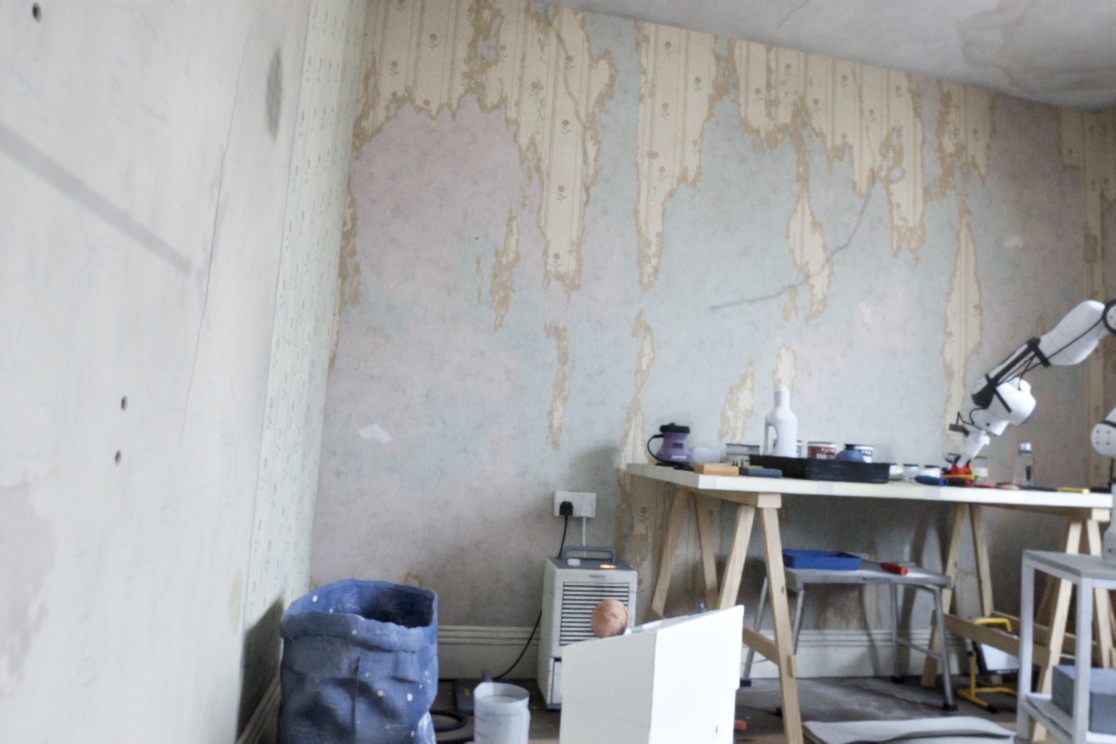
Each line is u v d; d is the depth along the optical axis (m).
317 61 1.749
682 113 2.820
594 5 2.735
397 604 1.877
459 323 2.585
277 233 1.497
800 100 2.928
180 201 0.912
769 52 2.919
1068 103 3.162
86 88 0.639
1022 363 2.004
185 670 1.086
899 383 2.909
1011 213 3.088
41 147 0.575
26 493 0.597
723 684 1.327
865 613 2.799
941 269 2.993
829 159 2.931
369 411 2.500
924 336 2.950
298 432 1.961
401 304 2.551
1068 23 2.578
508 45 2.705
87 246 0.673
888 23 2.696
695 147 2.819
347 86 2.306
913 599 2.845
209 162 1.013
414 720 1.512
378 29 2.615
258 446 1.488
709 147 2.830
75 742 0.717
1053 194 3.143
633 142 2.770
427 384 2.546
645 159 2.774
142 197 0.791
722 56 2.875
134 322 0.801
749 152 2.863
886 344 2.912
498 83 2.686
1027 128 3.145
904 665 2.790
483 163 2.650
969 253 3.027
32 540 0.612
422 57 2.638
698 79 2.846
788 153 2.896
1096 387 3.104
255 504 1.497
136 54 0.736
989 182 3.079
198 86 0.935
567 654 1.275
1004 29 2.659
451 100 2.646
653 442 2.688
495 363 2.598
